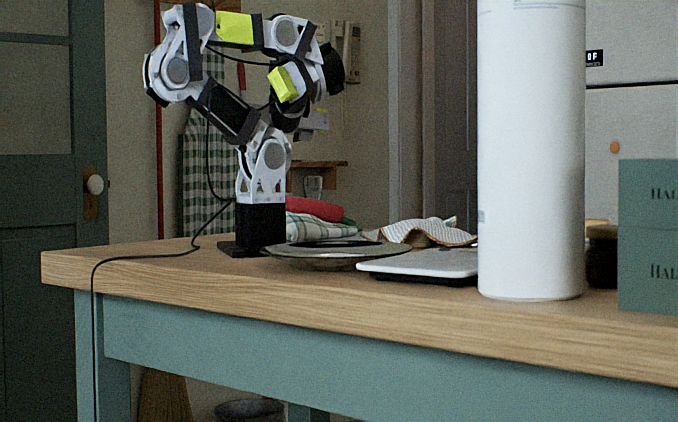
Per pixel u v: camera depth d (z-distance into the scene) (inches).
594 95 114.93
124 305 58.62
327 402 46.91
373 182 173.03
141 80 130.69
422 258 47.33
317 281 45.44
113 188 127.41
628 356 33.55
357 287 43.25
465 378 41.10
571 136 38.36
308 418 76.57
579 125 38.74
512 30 37.98
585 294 40.26
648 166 35.13
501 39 38.30
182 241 67.33
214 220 139.15
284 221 58.91
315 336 47.28
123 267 54.77
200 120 136.32
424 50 183.77
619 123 112.86
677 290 34.66
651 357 32.96
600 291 41.05
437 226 61.22
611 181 113.90
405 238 59.59
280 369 49.14
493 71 38.69
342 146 165.71
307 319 44.57
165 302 52.17
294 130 63.29
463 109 197.25
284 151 58.84
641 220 35.39
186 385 135.13
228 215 141.84
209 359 53.12
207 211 138.73
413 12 177.20
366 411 45.15
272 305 46.19
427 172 185.63
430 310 39.54
